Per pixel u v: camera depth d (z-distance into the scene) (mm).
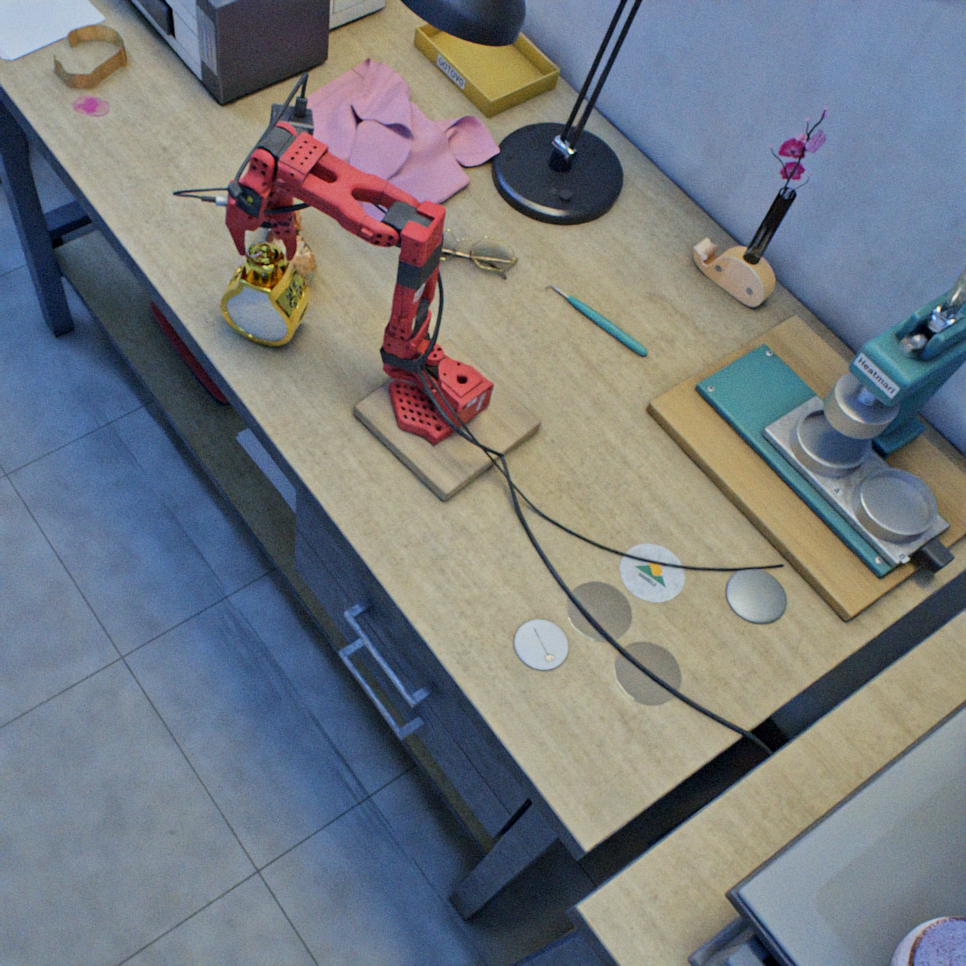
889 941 858
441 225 1005
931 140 1079
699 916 983
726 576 1143
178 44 1422
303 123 1075
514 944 1726
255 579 1989
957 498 1183
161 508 2044
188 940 1700
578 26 1410
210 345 1239
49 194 2381
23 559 1979
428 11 980
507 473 1157
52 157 1369
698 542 1160
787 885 873
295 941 1708
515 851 1294
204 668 1905
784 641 1113
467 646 1089
